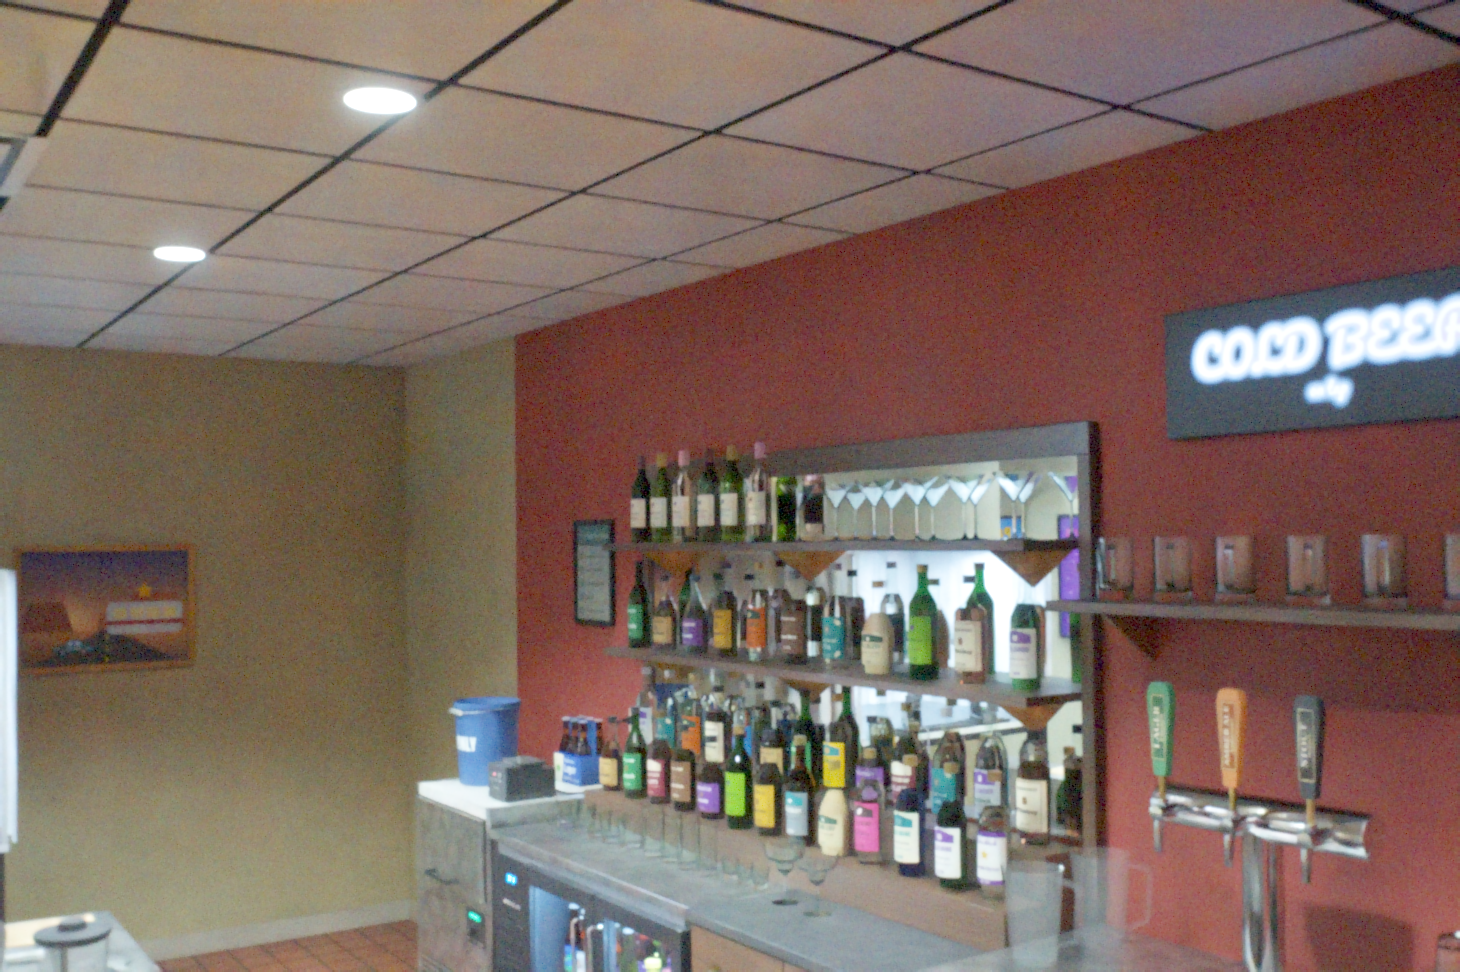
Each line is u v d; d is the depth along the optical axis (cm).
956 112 284.9
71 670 594.4
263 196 345.5
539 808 467.2
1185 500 305.3
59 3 219.0
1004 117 288.6
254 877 638.2
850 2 225.2
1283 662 284.7
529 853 430.0
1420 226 261.0
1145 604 284.7
